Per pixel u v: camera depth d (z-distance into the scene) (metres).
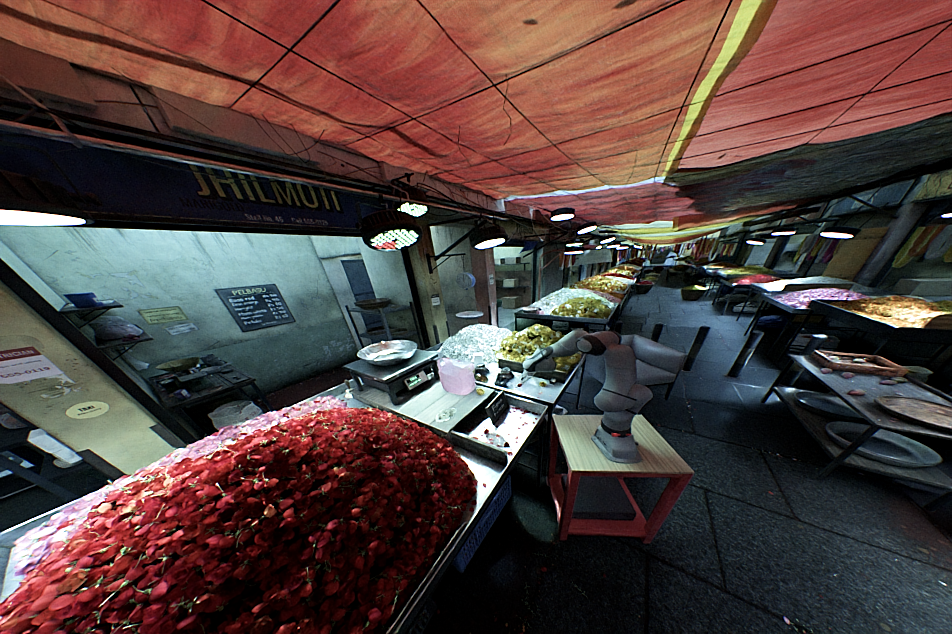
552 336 1.887
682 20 0.630
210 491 0.543
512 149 1.347
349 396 1.558
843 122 1.254
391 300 2.928
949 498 1.319
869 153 1.866
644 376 2.346
